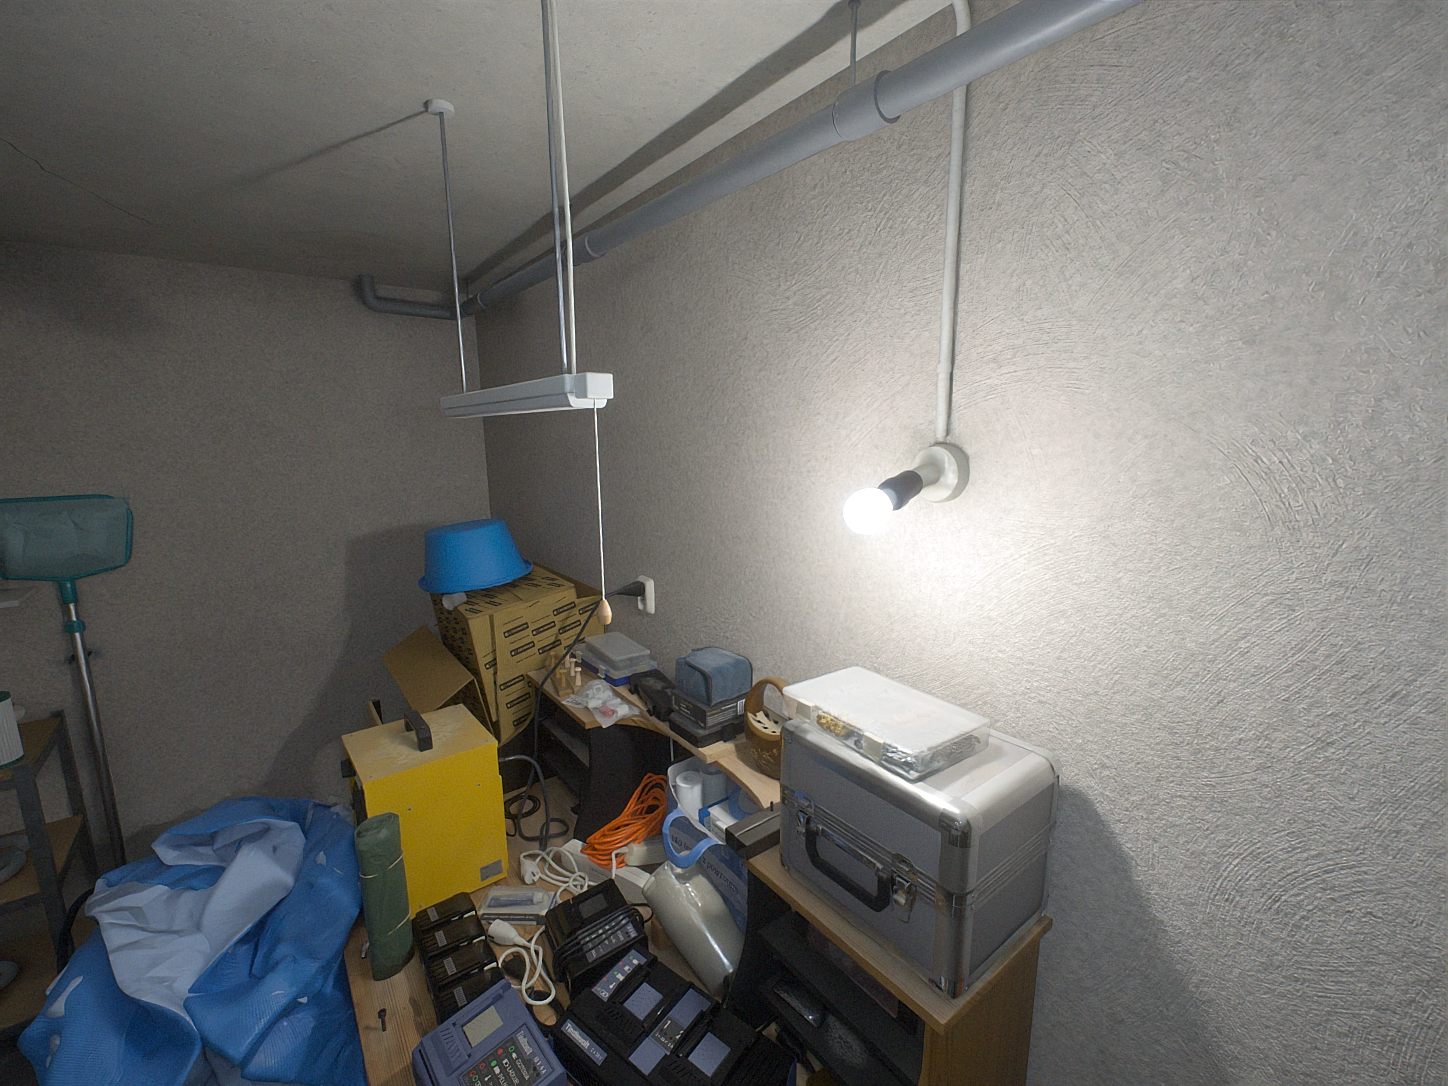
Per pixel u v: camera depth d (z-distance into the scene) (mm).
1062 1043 911
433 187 1488
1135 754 786
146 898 1252
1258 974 710
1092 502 791
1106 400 764
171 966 1121
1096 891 845
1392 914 615
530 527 2435
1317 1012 671
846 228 1048
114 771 2181
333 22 889
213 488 2232
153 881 1299
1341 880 643
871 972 813
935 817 723
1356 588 608
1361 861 629
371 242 1911
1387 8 549
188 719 2284
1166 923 780
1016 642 894
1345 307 592
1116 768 806
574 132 1221
